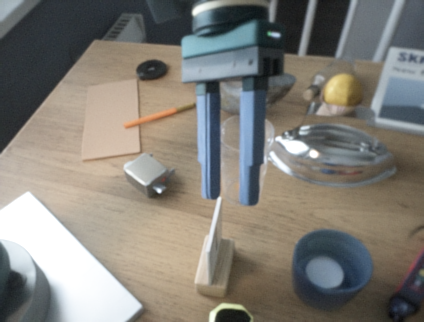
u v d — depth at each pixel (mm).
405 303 400
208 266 406
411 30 871
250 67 303
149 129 660
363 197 513
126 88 734
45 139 686
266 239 497
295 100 648
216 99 359
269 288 457
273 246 490
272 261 478
